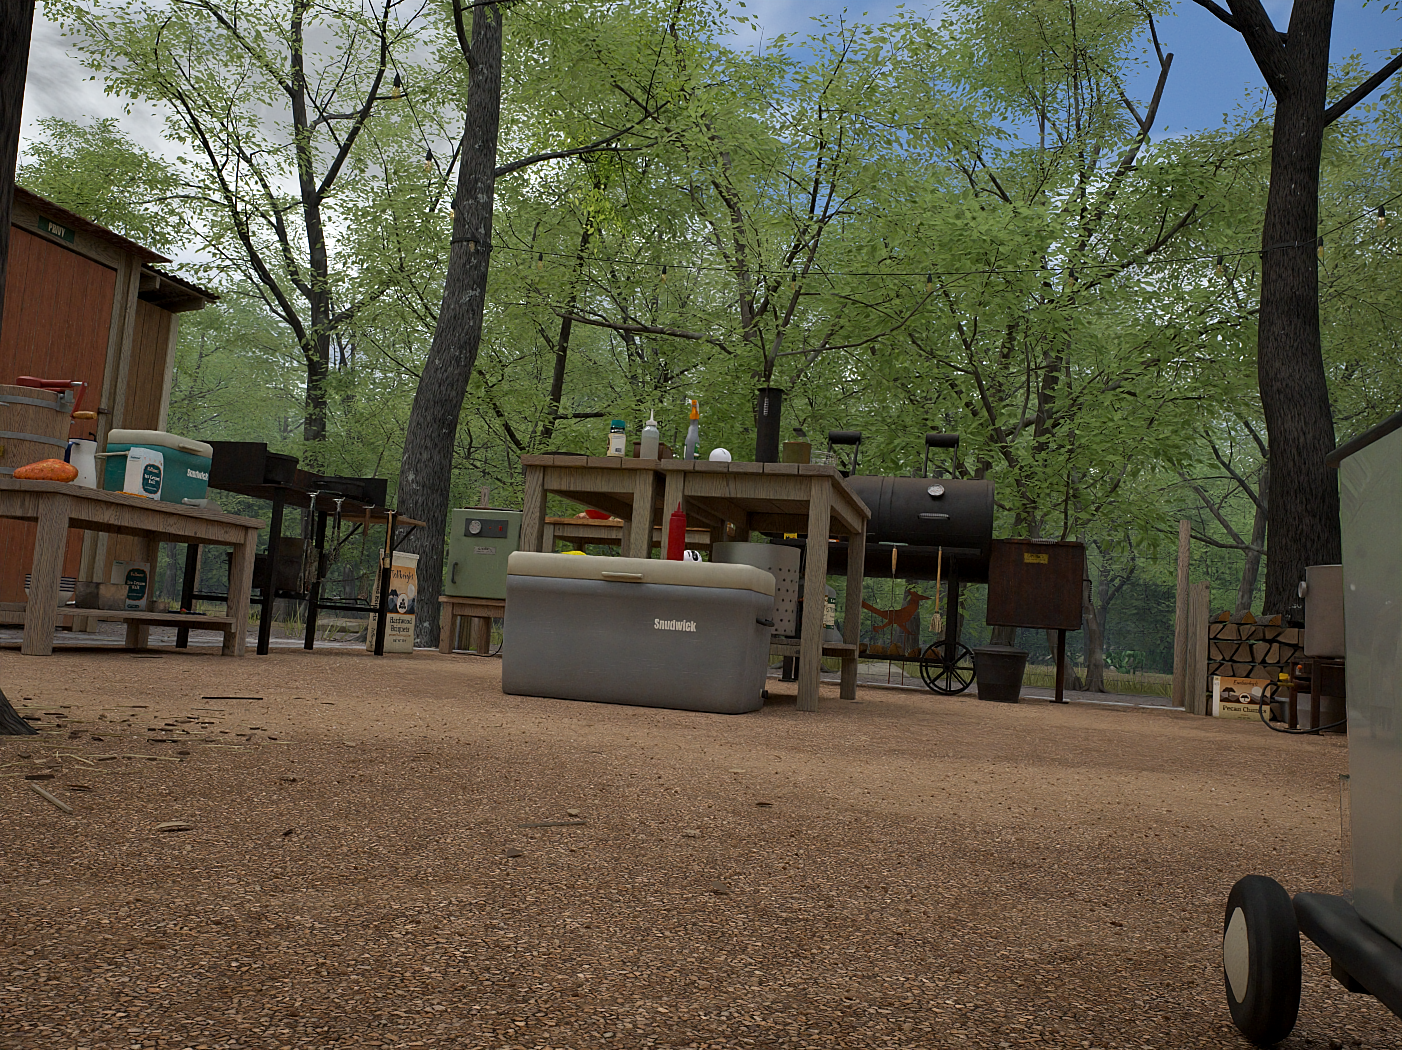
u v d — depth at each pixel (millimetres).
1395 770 603
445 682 4053
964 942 916
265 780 1488
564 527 7253
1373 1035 752
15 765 1458
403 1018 649
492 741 2180
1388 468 619
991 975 826
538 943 822
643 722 2914
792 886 1079
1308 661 5104
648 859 1156
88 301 6256
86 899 850
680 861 1158
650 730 2690
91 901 845
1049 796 1960
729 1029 671
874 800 1738
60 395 4118
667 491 4113
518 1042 625
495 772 1736
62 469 3994
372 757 1806
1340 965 646
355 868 1014
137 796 1300
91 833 1083
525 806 1434
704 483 4098
